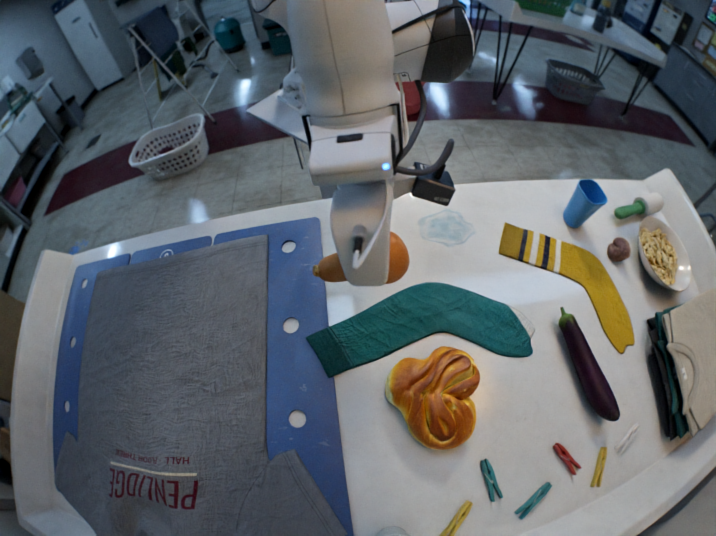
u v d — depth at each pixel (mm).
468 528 329
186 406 427
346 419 423
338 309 502
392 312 488
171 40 1612
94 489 342
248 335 481
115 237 1682
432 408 375
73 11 1818
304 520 345
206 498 354
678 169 1736
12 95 1440
